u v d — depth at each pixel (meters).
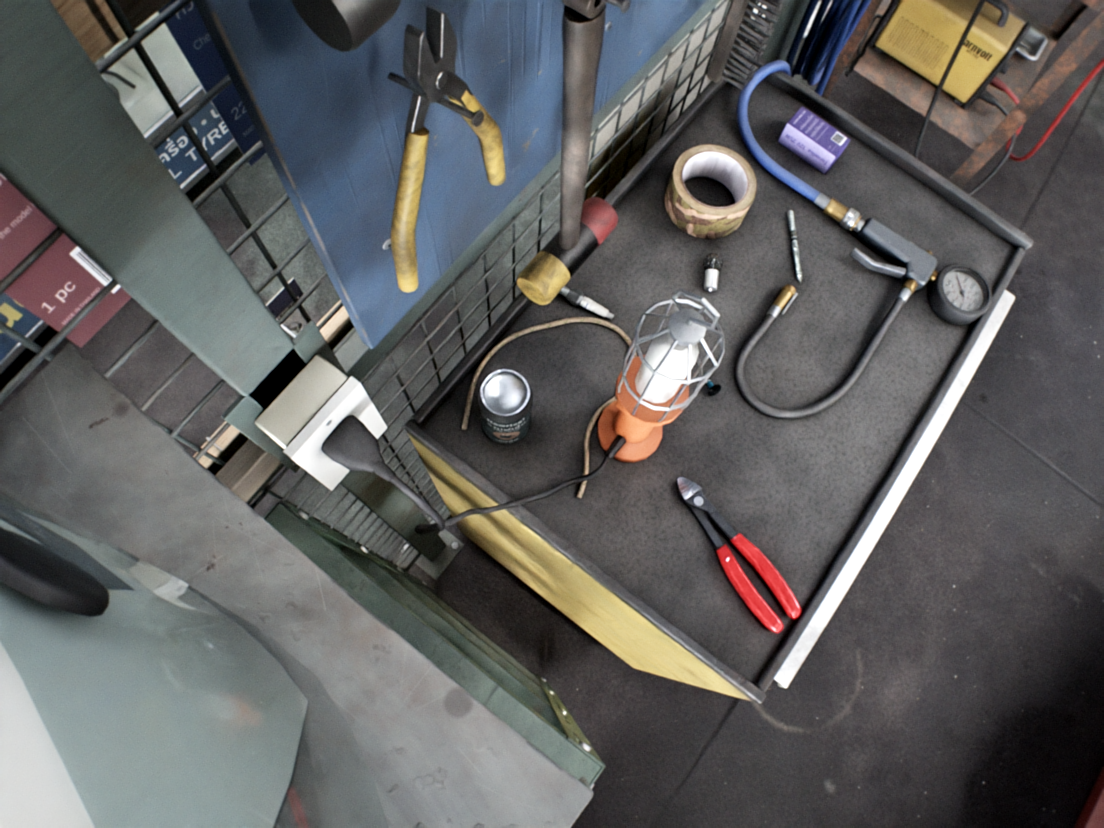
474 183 0.494
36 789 0.109
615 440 0.752
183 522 0.290
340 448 0.530
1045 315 1.900
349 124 0.337
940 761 1.537
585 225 0.627
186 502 0.292
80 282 0.443
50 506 0.288
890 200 0.905
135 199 0.297
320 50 0.288
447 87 0.324
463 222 0.520
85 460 0.295
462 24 0.360
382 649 0.280
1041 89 1.449
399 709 0.273
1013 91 1.750
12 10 0.204
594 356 0.816
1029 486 1.746
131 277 0.324
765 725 1.545
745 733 1.538
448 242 0.520
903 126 2.065
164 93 0.305
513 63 0.431
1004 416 1.800
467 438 0.779
